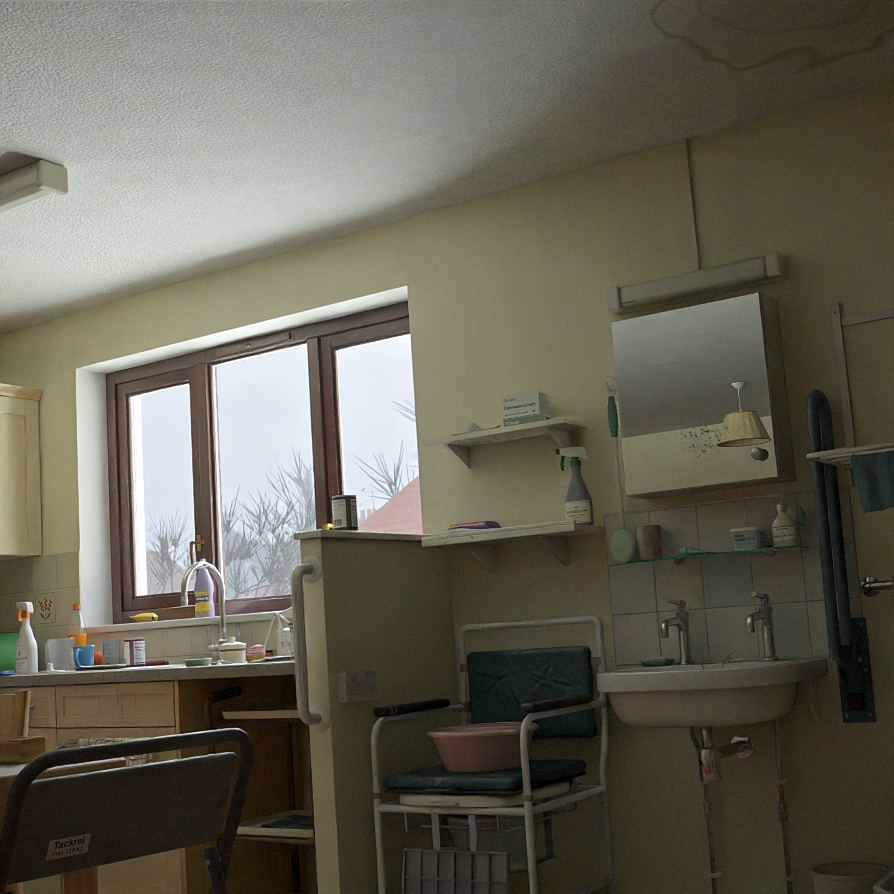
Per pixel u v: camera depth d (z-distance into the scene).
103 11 2.839
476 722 3.945
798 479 3.565
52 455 5.340
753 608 3.600
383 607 3.857
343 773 3.595
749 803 3.564
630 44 3.183
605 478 3.900
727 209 3.750
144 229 4.342
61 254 4.548
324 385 4.771
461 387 4.221
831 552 3.337
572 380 3.992
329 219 4.372
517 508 4.064
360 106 3.455
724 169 3.765
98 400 5.385
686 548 3.657
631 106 3.573
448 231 4.303
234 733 1.958
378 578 3.855
